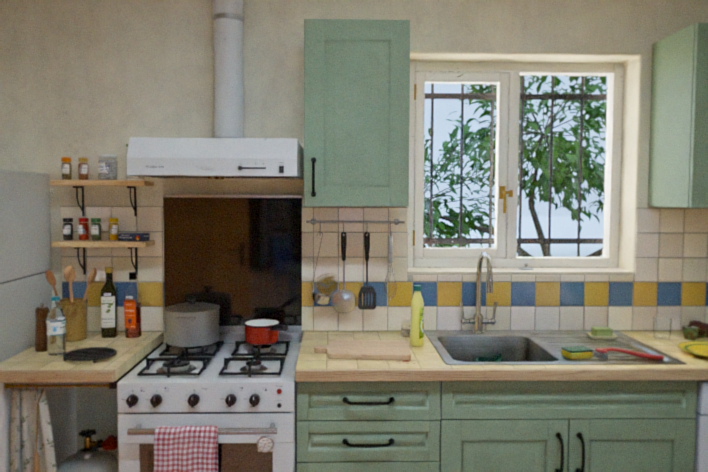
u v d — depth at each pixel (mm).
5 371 2069
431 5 2643
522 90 2930
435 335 2619
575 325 2726
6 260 2272
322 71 2320
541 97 2929
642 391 2169
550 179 2957
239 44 2499
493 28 2655
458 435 2154
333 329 2701
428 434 2152
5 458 2120
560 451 2166
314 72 2320
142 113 2639
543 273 2722
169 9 2617
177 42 2626
